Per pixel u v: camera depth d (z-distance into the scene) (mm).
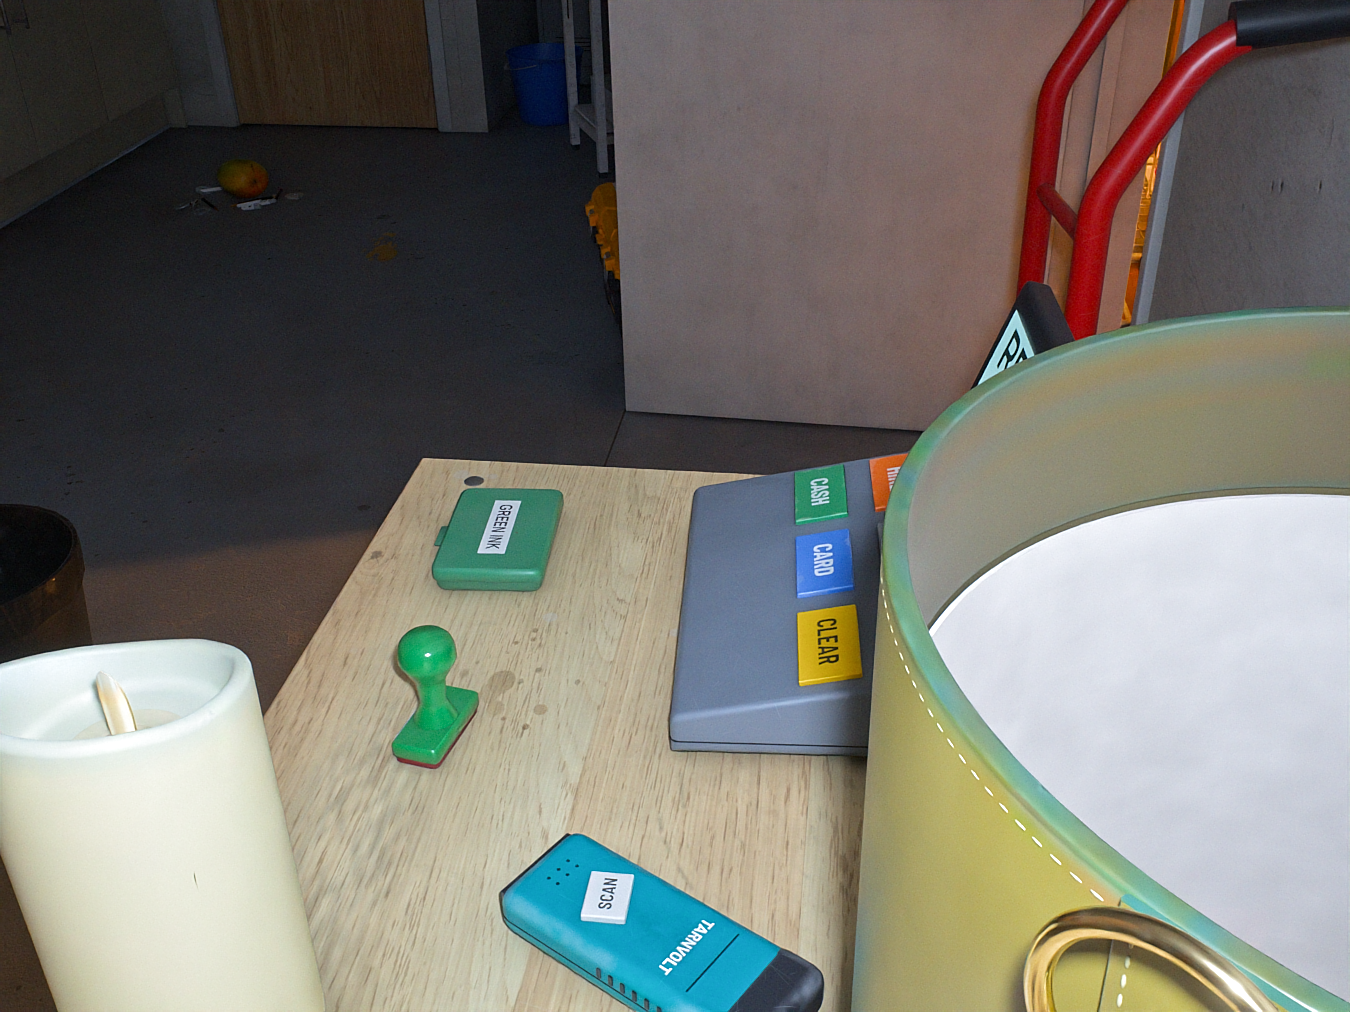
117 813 412
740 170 2590
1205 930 191
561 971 548
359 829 619
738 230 2651
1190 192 1528
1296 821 466
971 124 2468
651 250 2706
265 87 4866
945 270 2614
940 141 2493
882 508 751
